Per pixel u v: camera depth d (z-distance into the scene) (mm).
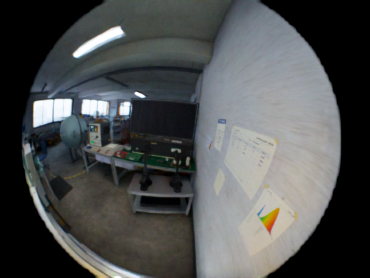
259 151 362
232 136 653
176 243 899
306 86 85
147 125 2204
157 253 684
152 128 2218
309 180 85
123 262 361
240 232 296
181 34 1055
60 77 1024
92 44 529
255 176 357
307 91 88
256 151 384
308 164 104
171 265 514
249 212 313
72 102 3710
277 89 235
